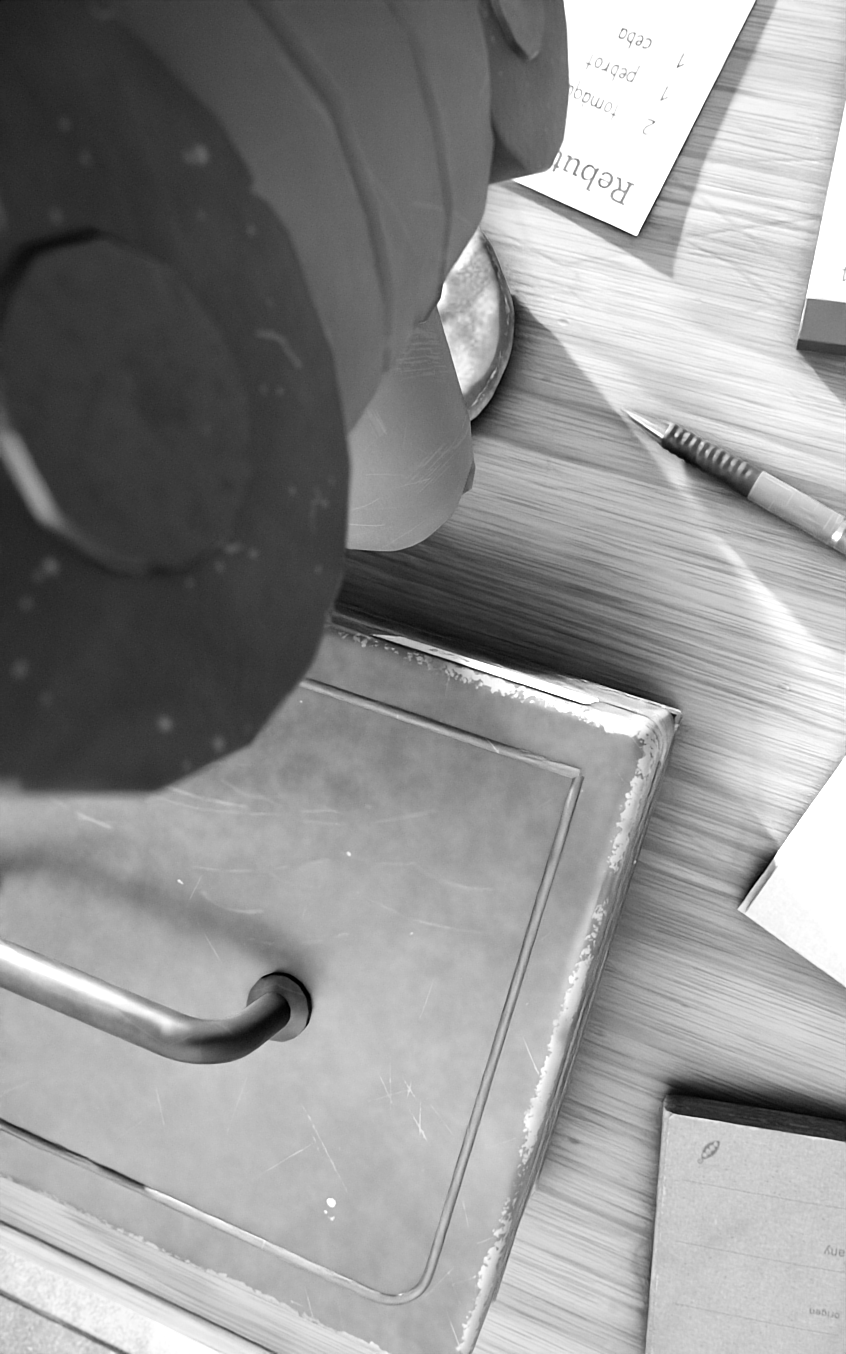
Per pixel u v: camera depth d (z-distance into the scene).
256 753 0.240
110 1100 0.252
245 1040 0.217
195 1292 0.351
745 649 0.304
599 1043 0.317
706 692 0.306
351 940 0.237
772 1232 0.294
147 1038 0.209
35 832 0.253
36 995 0.215
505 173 0.069
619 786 0.222
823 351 0.294
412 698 0.231
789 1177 0.292
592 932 0.225
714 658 0.306
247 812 0.241
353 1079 0.238
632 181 0.304
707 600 0.305
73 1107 0.254
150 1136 0.250
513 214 0.313
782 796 0.303
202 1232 0.248
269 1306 0.345
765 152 0.297
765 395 0.300
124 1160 0.252
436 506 0.133
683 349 0.304
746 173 0.298
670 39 0.301
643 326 0.306
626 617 0.311
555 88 0.074
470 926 0.231
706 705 0.307
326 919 0.238
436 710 0.230
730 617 0.304
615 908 0.249
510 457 0.316
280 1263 0.244
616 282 0.307
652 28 0.302
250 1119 0.244
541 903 0.226
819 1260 0.292
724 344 0.301
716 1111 0.303
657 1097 0.314
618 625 0.311
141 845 0.247
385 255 0.050
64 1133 0.255
